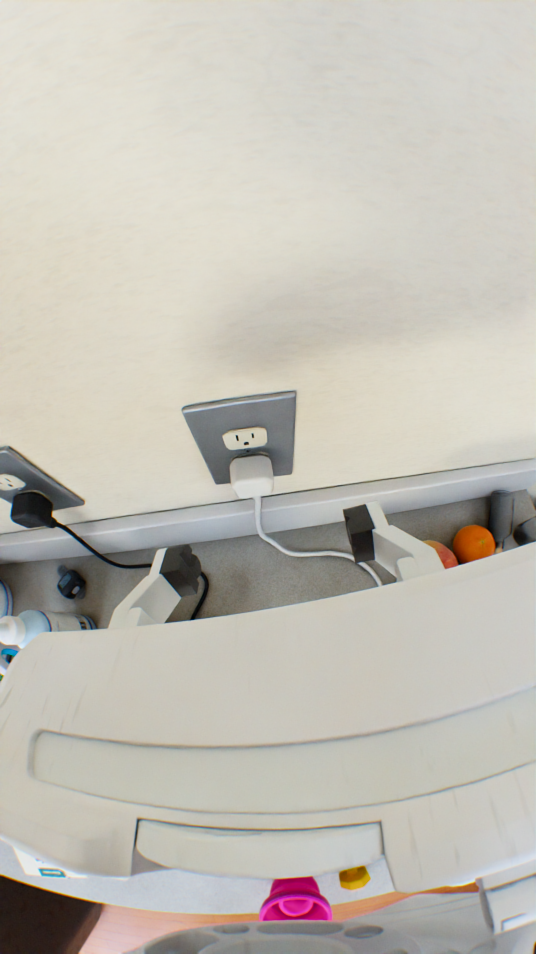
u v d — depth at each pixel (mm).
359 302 150
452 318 162
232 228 105
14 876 216
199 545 458
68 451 229
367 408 244
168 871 262
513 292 141
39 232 84
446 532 460
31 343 132
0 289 99
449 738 50
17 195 67
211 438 242
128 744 64
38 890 490
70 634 97
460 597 72
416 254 123
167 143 69
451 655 62
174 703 70
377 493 379
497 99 51
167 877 257
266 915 192
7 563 441
